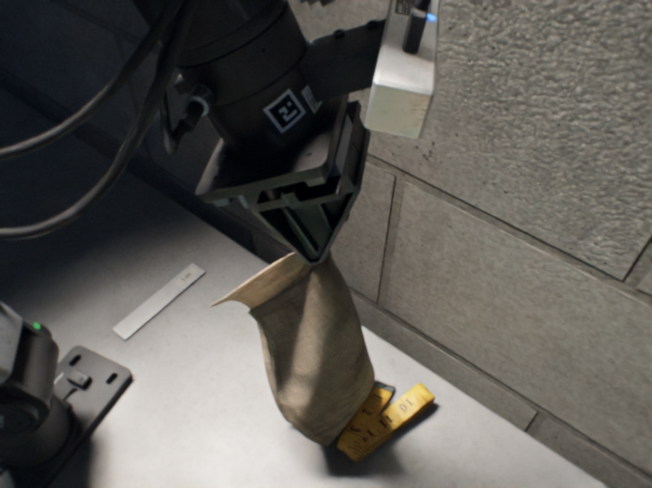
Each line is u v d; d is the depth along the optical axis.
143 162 0.820
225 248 0.700
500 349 0.549
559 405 0.541
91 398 0.549
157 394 0.565
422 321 0.605
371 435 0.521
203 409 0.556
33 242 0.699
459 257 0.510
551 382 0.529
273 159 0.275
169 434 0.538
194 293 0.652
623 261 0.403
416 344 0.638
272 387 0.508
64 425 0.509
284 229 0.348
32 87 0.926
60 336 0.608
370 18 0.421
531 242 0.447
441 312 0.574
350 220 0.582
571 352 0.489
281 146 0.278
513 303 0.500
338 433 0.510
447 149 0.447
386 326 0.657
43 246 0.695
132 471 0.513
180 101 0.658
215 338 0.611
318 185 0.273
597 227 0.401
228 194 0.277
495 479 0.517
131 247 0.697
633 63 0.323
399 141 0.475
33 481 0.495
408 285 0.583
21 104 0.897
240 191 0.274
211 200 0.282
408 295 0.594
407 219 0.525
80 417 0.536
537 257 0.452
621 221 0.386
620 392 0.479
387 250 0.572
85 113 0.221
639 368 0.451
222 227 0.778
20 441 0.450
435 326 0.595
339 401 0.467
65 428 0.511
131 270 0.673
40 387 0.429
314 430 0.476
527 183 0.417
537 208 0.424
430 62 0.240
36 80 0.898
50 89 0.883
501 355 0.553
